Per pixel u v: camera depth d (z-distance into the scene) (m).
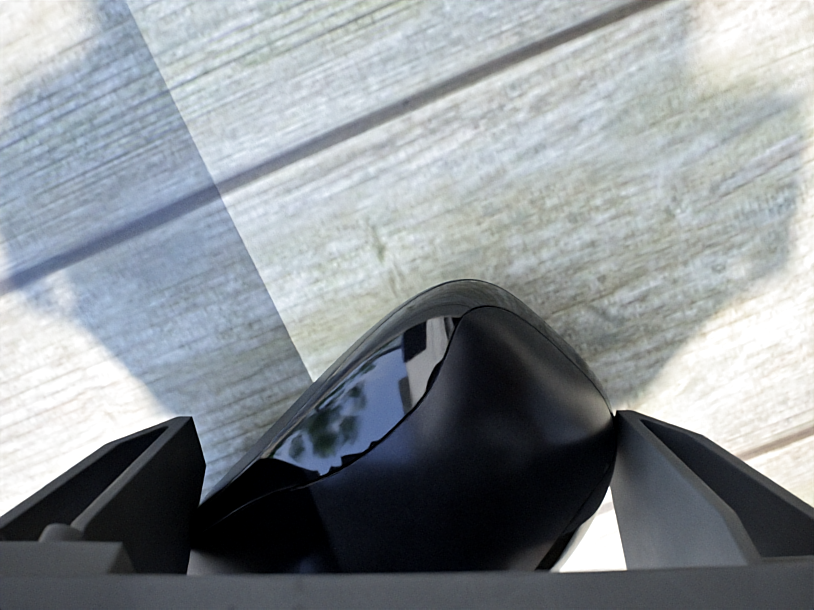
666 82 0.109
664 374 0.126
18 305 0.120
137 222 0.115
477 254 0.118
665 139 0.112
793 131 0.112
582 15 0.106
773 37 0.107
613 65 0.109
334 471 0.095
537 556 0.098
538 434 0.094
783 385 0.127
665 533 0.092
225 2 0.105
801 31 0.107
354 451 0.094
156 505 0.097
